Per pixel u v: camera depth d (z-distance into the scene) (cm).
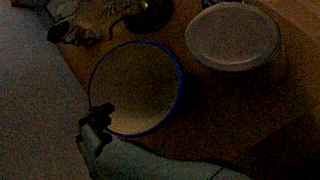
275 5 94.8
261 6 30.1
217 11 20.8
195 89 37.9
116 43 44.0
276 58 21.6
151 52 29.0
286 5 91.9
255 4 30.4
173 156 43.1
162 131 43.1
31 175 28.6
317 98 30.5
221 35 21.5
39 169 30.3
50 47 51.1
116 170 14.8
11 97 33.1
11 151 28.0
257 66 20.6
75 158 36.8
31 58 42.8
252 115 35.6
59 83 45.4
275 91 33.2
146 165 14.3
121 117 33.8
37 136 33.4
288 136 110.3
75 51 49.7
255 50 20.3
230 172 13.2
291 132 109.3
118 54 30.1
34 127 33.9
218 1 25.4
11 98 33.0
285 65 28.2
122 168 14.7
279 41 19.0
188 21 36.4
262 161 112.4
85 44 45.7
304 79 30.7
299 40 29.3
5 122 29.7
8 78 34.5
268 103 34.1
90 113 20.0
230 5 19.9
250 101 35.3
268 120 34.7
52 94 41.8
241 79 26.5
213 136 39.1
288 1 90.4
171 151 43.1
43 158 31.9
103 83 33.0
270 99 33.8
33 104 36.4
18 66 38.2
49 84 42.8
